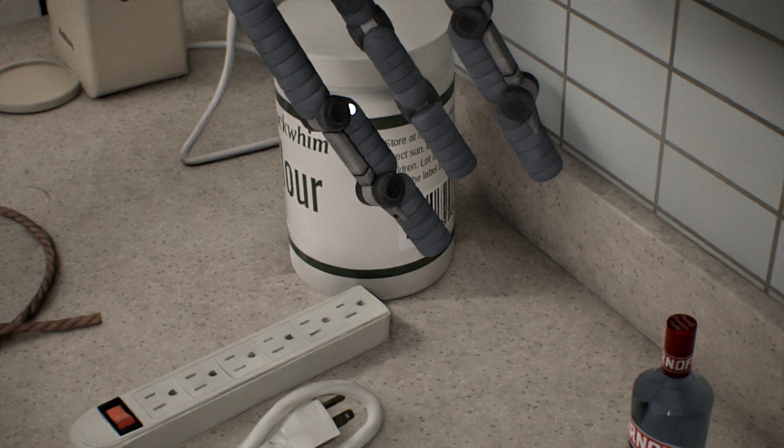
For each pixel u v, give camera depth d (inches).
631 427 25.60
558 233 35.49
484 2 20.23
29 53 48.31
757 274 29.69
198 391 30.77
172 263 36.86
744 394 30.41
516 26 35.32
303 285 35.75
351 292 33.72
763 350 29.25
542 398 31.58
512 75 20.68
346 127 20.55
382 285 34.62
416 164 32.79
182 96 45.06
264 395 31.67
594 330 33.64
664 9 29.58
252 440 29.39
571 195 34.28
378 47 22.32
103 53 44.02
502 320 34.14
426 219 21.53
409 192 21.27
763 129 27.95
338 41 31.45
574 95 33.92
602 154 33.66
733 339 30.10
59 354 33.71
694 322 24.17
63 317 35.00
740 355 30.06
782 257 28.75
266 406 31.74
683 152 30.65
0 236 38.34
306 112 20.23
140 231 38.26
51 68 46.73
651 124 31.40
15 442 31.05
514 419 31.01
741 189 29.23
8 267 37.02
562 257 35.72
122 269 36.72
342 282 34.70
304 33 31.89
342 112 20.33
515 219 37.35
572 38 33.17
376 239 33.69
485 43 20.43
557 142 35.38
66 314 35.10
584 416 31.00
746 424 30.56
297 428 29.50
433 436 30.64
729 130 28.94
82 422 29.97
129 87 45.27
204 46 46.86
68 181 40.73
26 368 33.30
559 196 34.83
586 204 33.78
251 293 35.55
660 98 30.76
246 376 31.14
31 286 36.22
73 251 37.55
